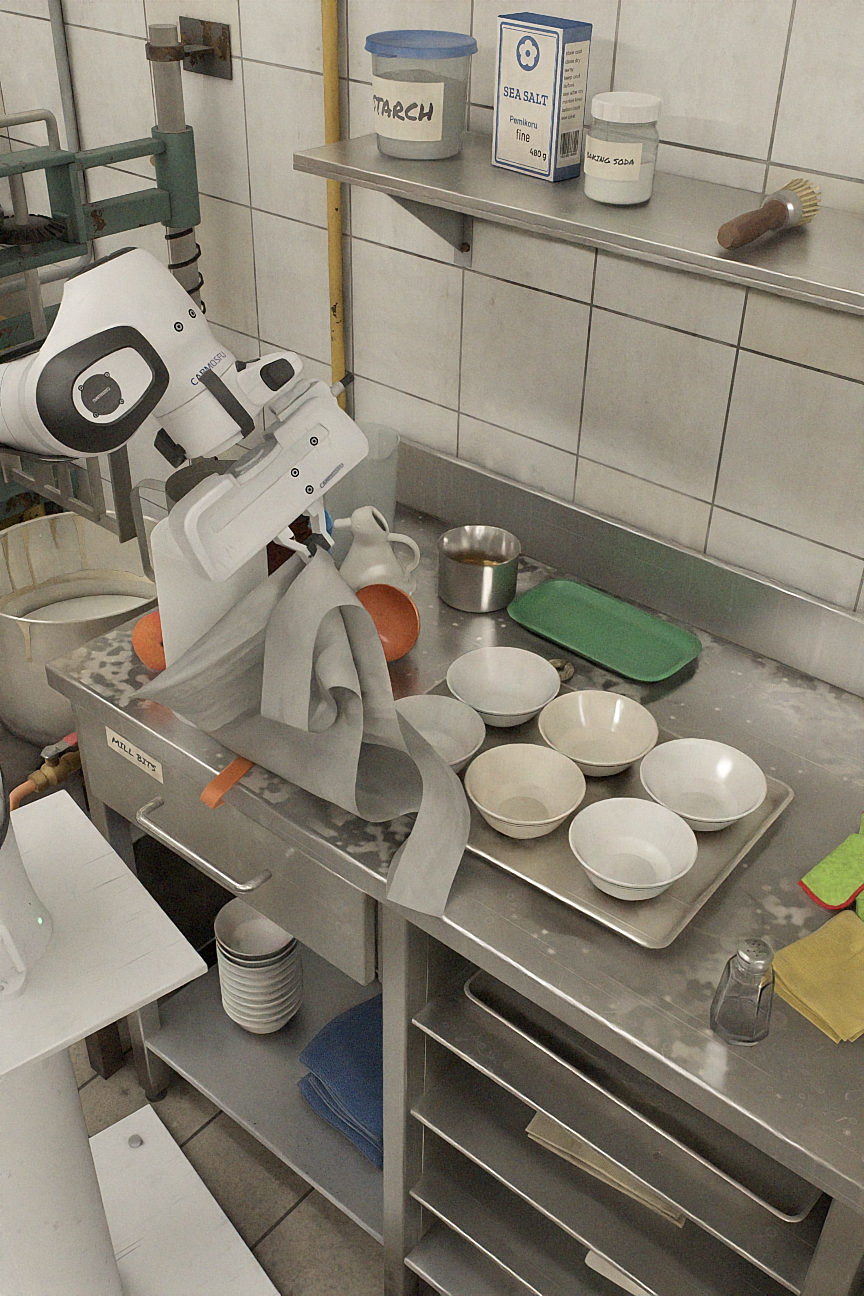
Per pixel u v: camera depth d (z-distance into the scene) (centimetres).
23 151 163.1
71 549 210.1
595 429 160.6
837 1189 98.6
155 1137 191.7
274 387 111.1
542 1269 146.5
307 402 115.3
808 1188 120.5
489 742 140.3
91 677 148.8
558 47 127.1
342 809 130.8
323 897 132.1
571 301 154.6
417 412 179.9
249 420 109.2
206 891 203.3
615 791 133.9
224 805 137.5
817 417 139.9
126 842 168.2
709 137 134.2
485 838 127.5
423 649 155.1
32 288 168.7
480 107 151.2
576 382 159.4
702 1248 132.2
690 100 133.8
